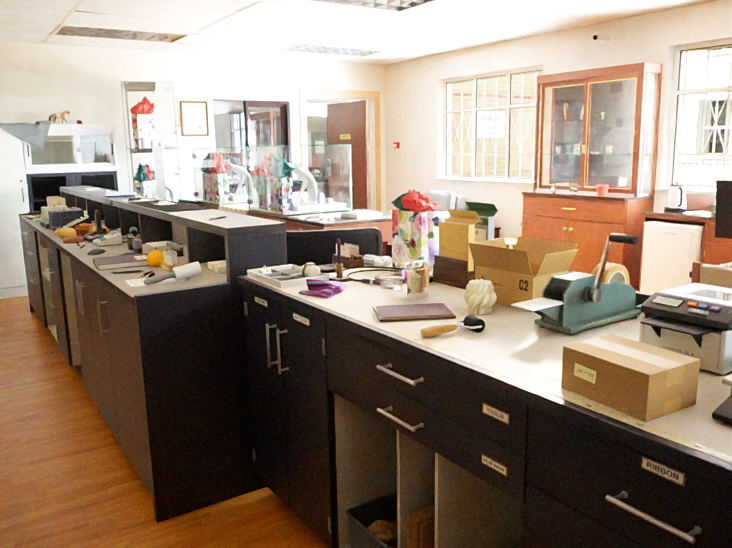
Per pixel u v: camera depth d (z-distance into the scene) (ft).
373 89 28.922
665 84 18.095
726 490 3.013
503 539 5.788
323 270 7.797
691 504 3.174
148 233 11.517
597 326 5.225
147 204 11.097
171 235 11.759
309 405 6.638
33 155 22.092
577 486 3.777
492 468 4.380
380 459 6.744
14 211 19.772
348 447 6.479
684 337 4.279
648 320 4.373
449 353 4.689
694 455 3.080
